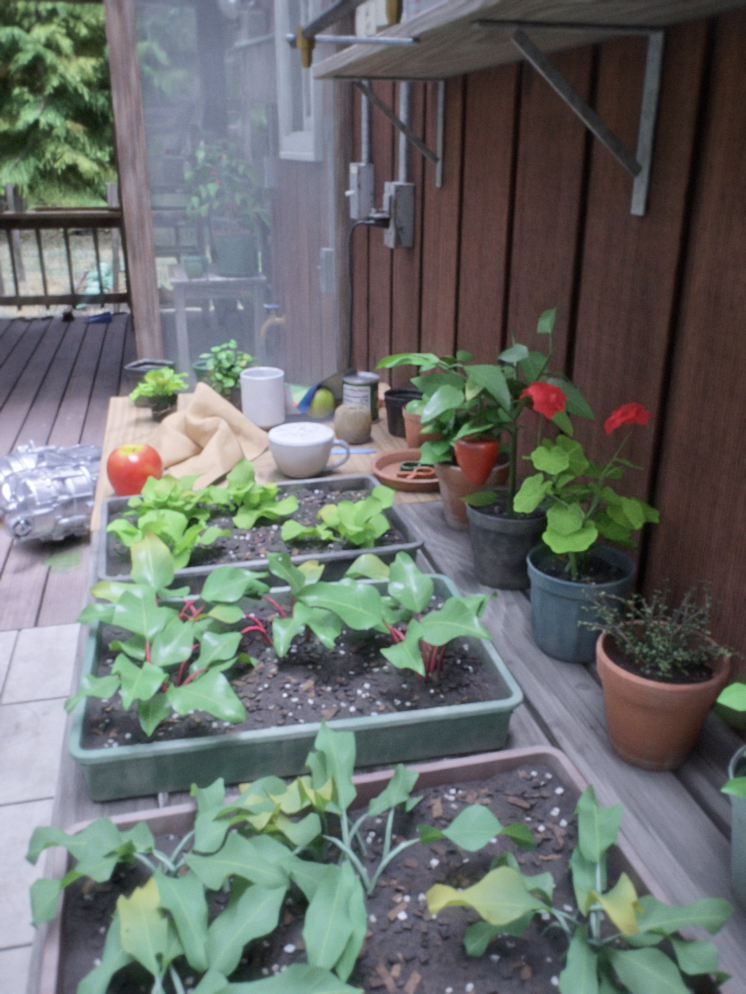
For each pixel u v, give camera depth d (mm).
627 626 727
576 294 1082
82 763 648
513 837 547
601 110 964
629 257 933
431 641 709
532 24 800
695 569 860
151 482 1102
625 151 872
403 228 1698
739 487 782
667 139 846
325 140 2358
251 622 859
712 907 485
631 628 717
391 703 726
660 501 932
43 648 2385
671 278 859
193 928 474
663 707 673
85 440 4088
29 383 5065
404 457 1405
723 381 792
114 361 5594
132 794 679
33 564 2874
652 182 878
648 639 760
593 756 735
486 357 1374
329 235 2438
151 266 2158
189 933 469
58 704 2147
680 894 599
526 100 1153
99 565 941
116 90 2003
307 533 1060
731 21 741
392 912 529
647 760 711
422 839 538
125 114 2025
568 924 516
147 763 667
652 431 917
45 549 2982
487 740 730
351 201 2036
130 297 6436
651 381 911
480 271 1369
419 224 1671
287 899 542
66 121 23009
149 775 673
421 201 1654
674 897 597
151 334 2216
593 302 1019
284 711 707
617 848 568
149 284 2172
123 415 1659
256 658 801
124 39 1971
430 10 853
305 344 3160
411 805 594
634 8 720
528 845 543
